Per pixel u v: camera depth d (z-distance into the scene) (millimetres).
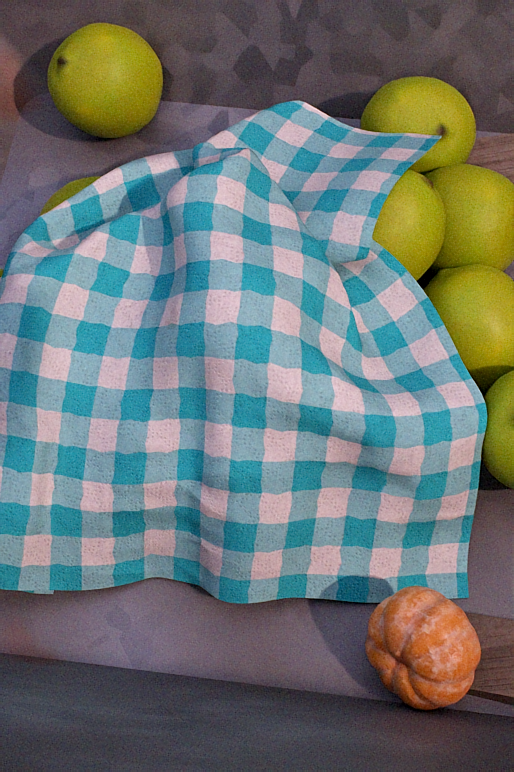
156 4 868
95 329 724
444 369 728
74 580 732
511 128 887
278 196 732
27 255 727
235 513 700
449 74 871
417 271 761
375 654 691
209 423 694
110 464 710
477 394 718
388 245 744
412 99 813
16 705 580
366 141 796
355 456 699
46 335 714
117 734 542
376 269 747
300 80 886
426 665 668
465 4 844
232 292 680
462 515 735
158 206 740
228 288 681
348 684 718
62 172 879
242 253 692
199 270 692
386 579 734
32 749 497
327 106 894
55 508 721
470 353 752
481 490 770
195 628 733
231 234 697
